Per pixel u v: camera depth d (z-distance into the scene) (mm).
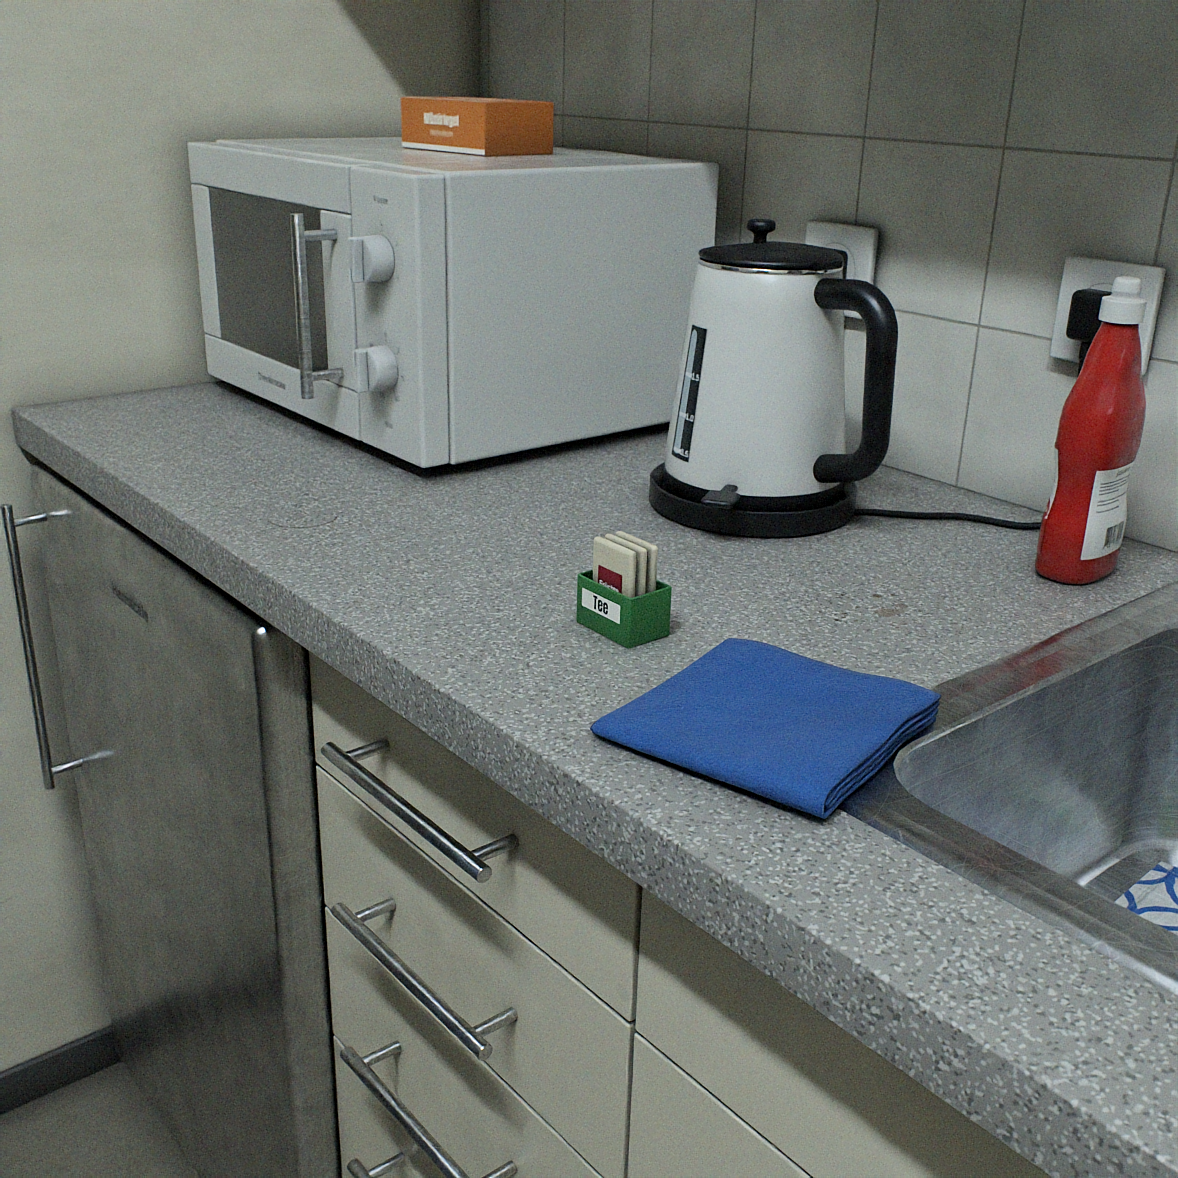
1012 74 1063
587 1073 834
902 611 919
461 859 811
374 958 1059
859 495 1168
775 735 712
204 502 1104
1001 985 544
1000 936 575
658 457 1265
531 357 1198
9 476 1402
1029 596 952
